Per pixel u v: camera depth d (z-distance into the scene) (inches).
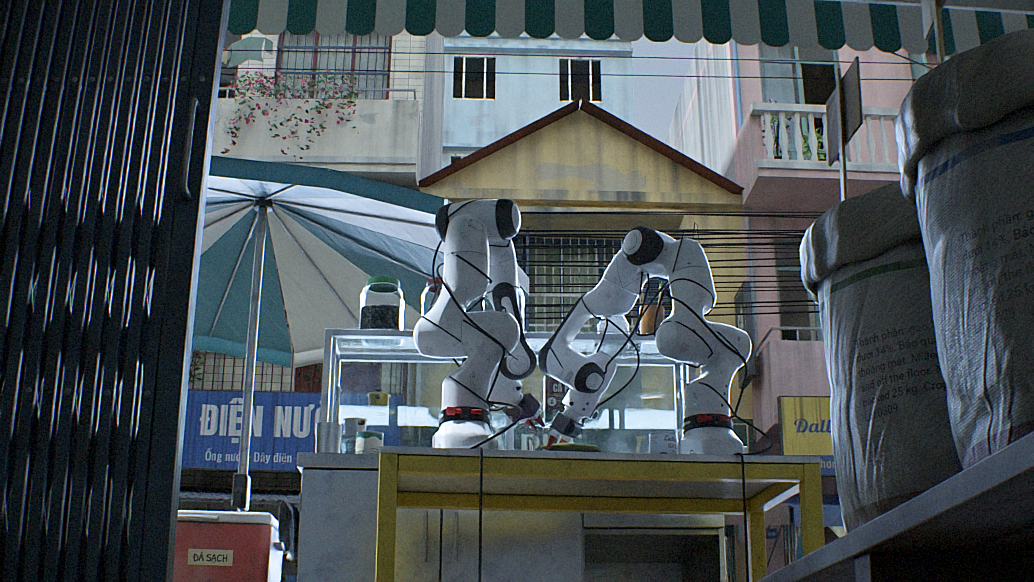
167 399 72.49
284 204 205.65
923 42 160.99
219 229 210.25
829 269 56.02
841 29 161.07
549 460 104.18
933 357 50.52
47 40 80.40
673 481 113.90
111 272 76.03
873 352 52.67
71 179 77.04
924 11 50.05
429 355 116.57
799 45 159.93
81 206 77.74
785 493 112.08
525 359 125.82
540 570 124.40
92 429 72.94
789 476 105.83
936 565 39.13
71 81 79.39
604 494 120.14
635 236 124.60
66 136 78.03
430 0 160.14
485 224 120.66
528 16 159.81
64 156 77.55
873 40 160.72
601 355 132.90
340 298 227.77
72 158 78.86
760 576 119.72
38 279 74.71
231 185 189.01
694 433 113.40
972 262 41.31
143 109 78.84
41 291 74.45
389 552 100.17
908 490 49.99
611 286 128.74
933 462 49.33
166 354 73.41
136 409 73.46
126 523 70.59
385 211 191.35
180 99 79.16
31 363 72.90
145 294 74.95
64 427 71.67
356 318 232.65
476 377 113.36
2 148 78.95
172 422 72.04
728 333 117.97
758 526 121.38
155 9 81.41
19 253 76.53
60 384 73.78
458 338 114.73
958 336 41.85
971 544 38.17
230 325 234.59
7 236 75.60
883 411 51.58
